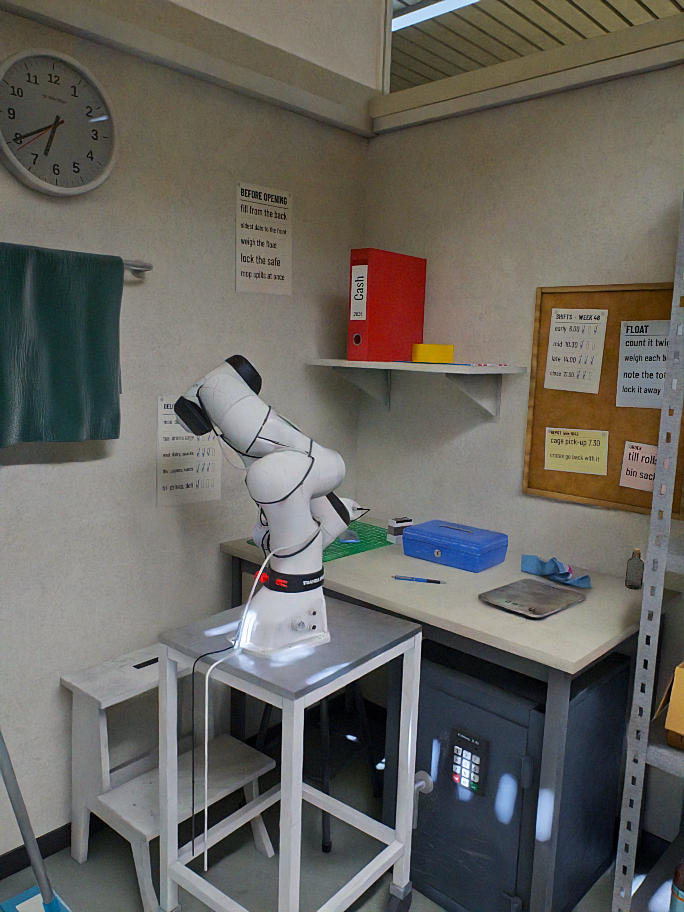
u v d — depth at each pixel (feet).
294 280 7.286
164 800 5.014
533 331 6.594
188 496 6.667
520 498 6.903
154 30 5.846
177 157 6.145
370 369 7.649
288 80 6.906
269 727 7.848
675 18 5.575
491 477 7.104
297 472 4.580
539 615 5.121
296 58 6.942
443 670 5.515
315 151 7.270
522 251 6.661
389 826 5.945
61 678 5.764
